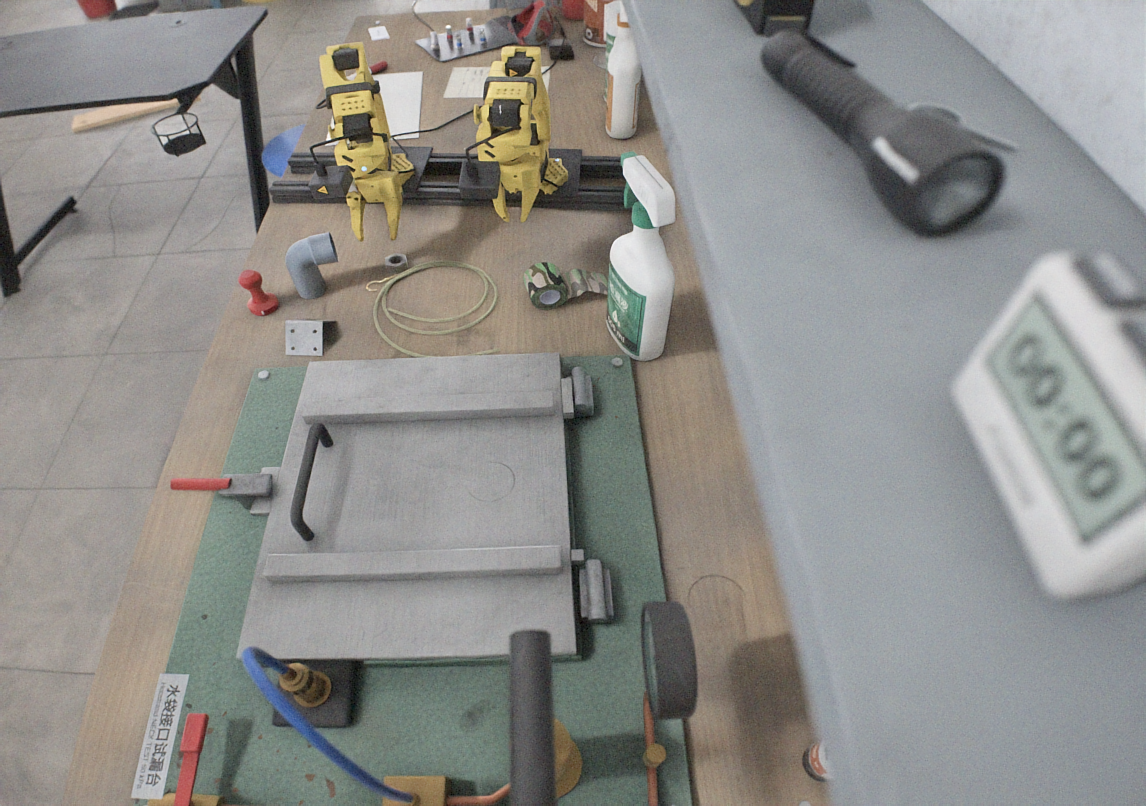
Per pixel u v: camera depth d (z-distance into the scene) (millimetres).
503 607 622
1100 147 295
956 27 399
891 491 182
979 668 149
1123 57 272
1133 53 265
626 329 844
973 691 146
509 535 671
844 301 232
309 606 624
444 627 610
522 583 638
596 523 710
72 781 545
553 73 1427
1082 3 291
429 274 997
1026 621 156
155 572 688
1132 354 134
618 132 1226
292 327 886
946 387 206
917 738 140
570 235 1054
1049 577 157
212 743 565
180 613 647
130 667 620
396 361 828
